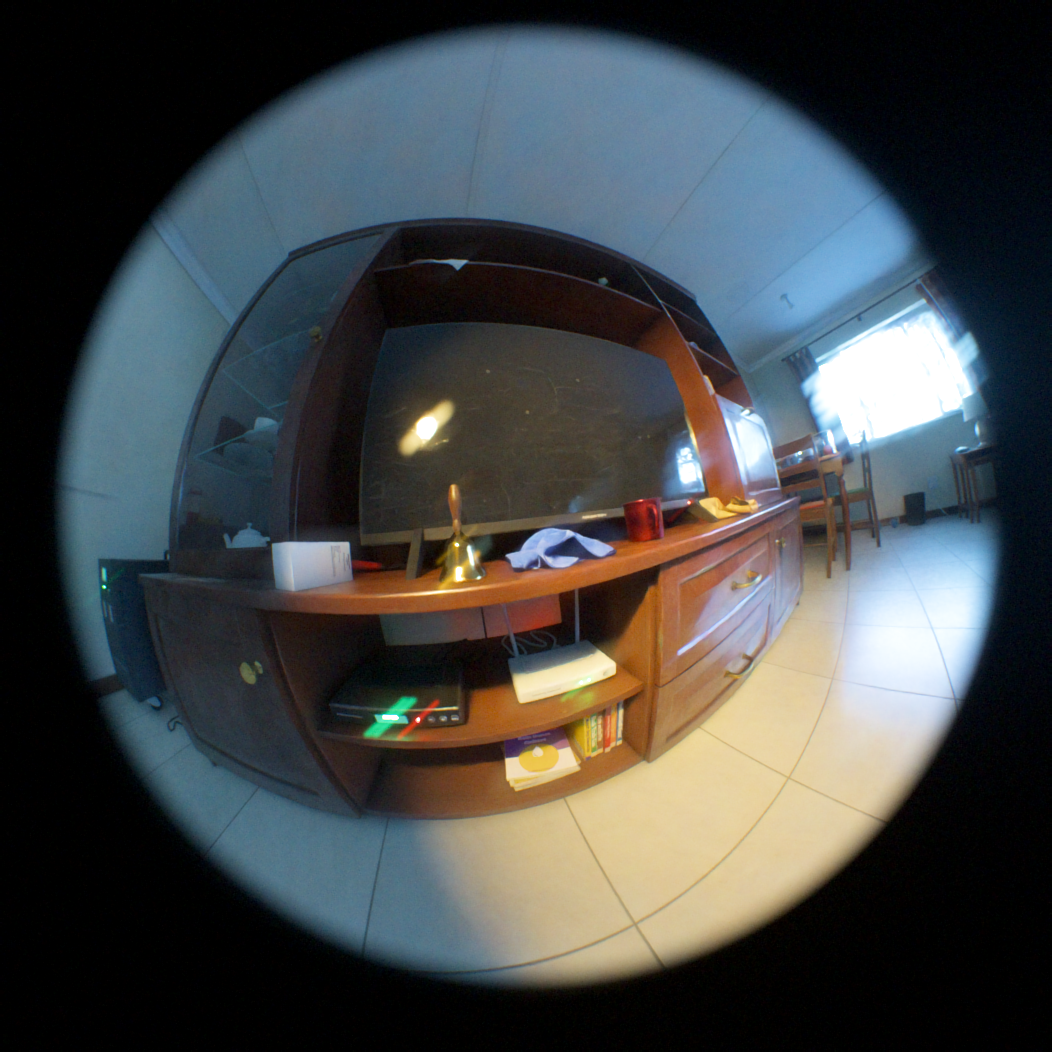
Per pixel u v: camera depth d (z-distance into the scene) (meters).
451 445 0.424
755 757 0.139
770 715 0.214
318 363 0.291
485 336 0.485
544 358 0.514
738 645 0.346
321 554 0.229
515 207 0.567
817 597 0.498
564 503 0.463
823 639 0.285
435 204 0.462
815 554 0.897
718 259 0.666
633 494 0.512
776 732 0.158
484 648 0.529
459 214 0.561
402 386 0.414
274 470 0.244
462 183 0.375
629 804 0.179
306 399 0.278
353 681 0.268
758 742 0.169
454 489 0.280
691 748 0.264
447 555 0.257
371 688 0.261
